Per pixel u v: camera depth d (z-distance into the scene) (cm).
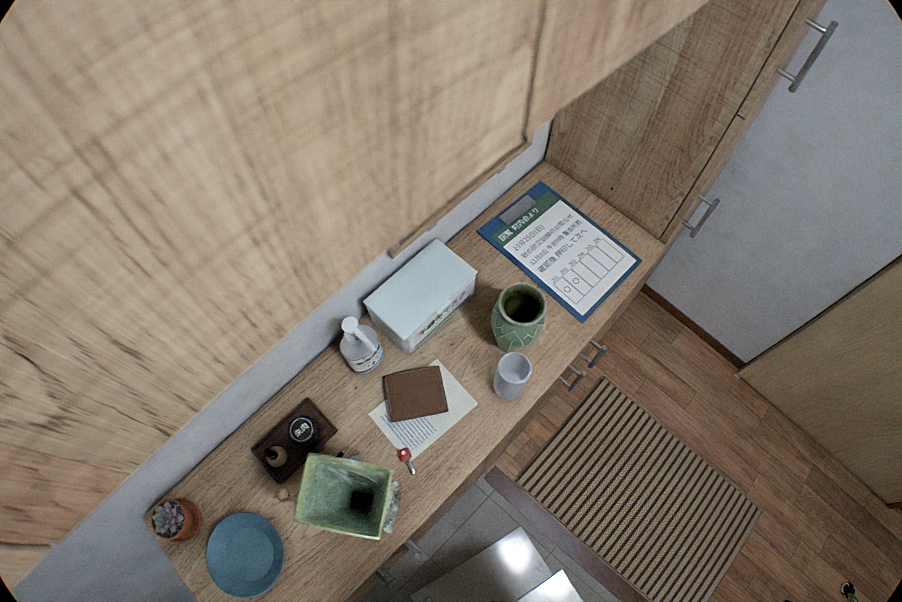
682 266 179.5
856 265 118.8
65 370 12.0
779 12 56.8
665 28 31.9
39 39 6.8
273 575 74.8
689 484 168.2
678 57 75.1
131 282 12.3
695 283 180.0
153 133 10.1
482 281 104.9
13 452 11.8
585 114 101.2
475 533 162.5
